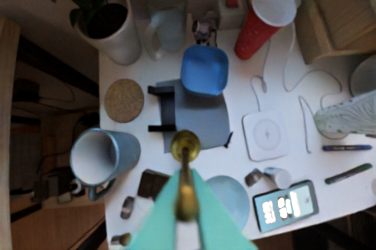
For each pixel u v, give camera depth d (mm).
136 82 274
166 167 257
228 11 255
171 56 286
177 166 257
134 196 250
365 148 242
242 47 250
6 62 203
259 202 236
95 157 212
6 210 181
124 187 252
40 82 480
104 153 238
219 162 257
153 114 270
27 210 644
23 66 377
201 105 271
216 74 271
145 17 306
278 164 255
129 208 229
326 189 247
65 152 699
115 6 220
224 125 265
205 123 266
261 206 235
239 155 258
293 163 255
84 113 790
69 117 788
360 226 658
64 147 764
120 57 249
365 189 246
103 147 234
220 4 257
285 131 254
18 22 247
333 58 284
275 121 257
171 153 256
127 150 194
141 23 298
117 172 174
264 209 235
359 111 177
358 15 172
